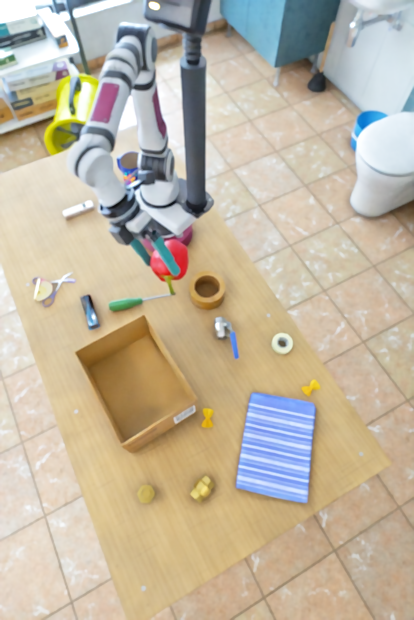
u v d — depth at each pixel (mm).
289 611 1514
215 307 1151
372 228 2314
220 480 949
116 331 992
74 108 2169
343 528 1636
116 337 1019
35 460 1761
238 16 2831
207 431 999
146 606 841
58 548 1611
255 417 1002
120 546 890
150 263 827
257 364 1077
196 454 975
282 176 2498
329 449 978
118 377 1059
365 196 2222
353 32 2222
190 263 1222
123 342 1065
